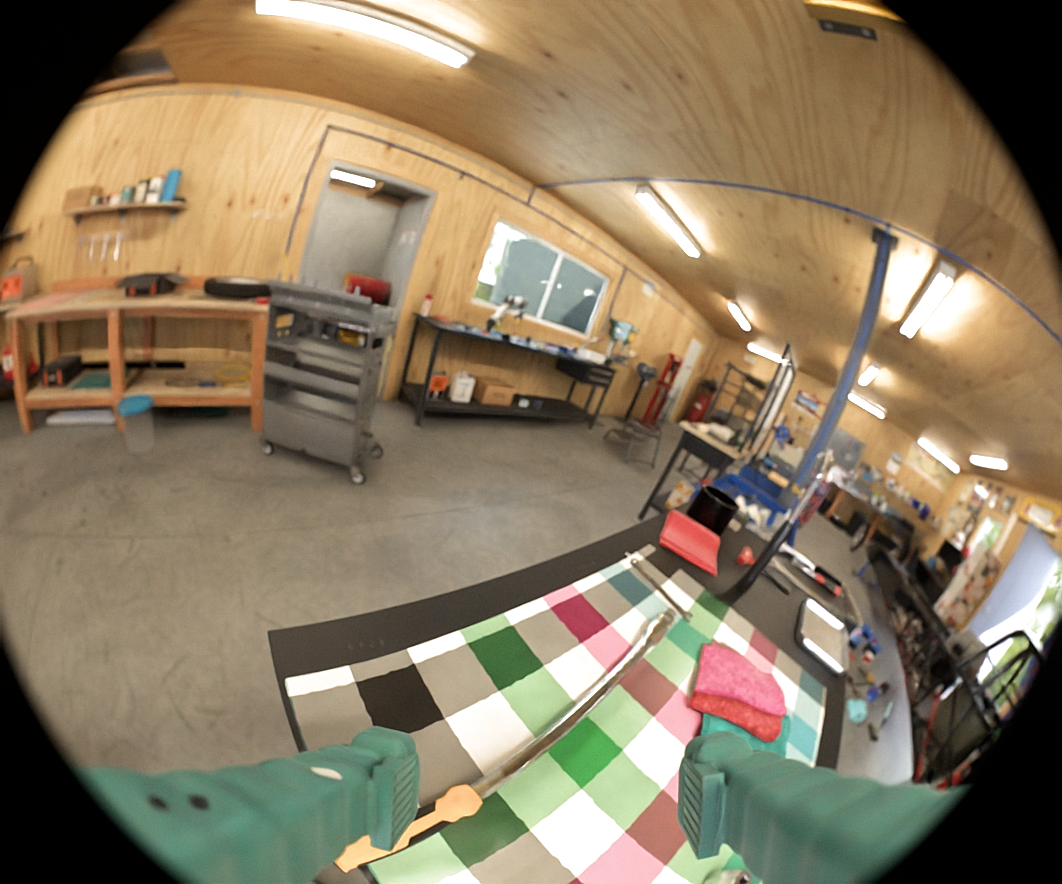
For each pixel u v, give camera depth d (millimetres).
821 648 398
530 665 305
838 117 435
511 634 337
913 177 368
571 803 165
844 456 5016
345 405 1897
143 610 535
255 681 641
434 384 2842
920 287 901
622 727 248
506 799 162
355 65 920
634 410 6243
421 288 2752
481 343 3469
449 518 1854
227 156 1099
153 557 727
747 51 409
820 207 1077
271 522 1270
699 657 354
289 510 1393
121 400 1004
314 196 1739
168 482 1070
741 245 2204
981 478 1803
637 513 2686
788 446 5688
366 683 225
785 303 2879
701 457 2202
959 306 657
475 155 2267
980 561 1094
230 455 1502
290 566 1123
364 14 468
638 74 821
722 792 52
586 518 2357
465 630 323
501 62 949
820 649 370
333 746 77
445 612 337
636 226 2967
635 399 5486
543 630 354
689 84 758
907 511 3729
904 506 3802
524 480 2581
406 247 3818
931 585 1912
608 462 3580
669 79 779
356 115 1507
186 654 547
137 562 650
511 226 2984
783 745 196
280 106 1104
